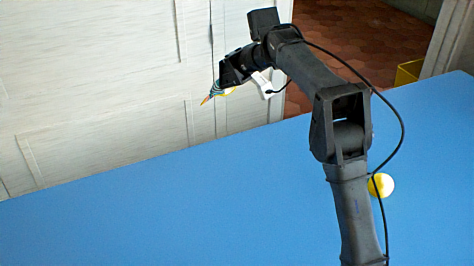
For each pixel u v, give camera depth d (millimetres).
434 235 941
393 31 3659
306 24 3787
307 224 967
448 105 1355
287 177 1092
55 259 895
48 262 889
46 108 1263
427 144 1197
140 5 1201
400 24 3778
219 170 1114
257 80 968
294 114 2664
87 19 1160
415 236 939
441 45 1977
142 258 896
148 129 1473
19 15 1081
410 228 957
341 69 3125
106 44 1226
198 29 1325
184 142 1580
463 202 1019
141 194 1045
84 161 1436
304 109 2709
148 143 1509
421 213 992
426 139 1215
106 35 1210
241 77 970
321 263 884
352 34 3613
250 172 1107
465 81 1474
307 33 3634
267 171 1110
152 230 955
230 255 901
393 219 978
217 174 1102
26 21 1097
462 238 934
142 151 1519
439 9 3549
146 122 1451
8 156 1303
